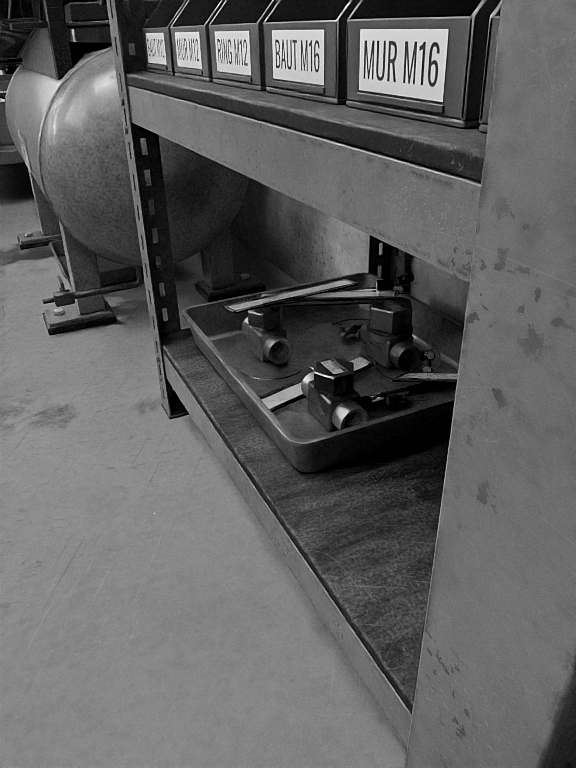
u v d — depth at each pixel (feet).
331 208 1.137
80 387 3.333
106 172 3.185
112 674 1.845
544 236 0.246
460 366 0.316
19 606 2.072
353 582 1.622
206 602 2.073
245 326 2.769
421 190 0.889
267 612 2.031
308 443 1.882
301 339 2.851
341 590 1.601
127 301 4.351
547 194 0.240
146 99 2.111
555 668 0.301
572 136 0.223
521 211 0.254
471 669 0.373
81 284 3.893
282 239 4.645
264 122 1.314
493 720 0.364
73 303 3.787
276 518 1.899
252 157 1.408
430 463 2.046
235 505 2.489
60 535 2.364
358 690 1.782
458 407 0.325
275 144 1.285
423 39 0.936
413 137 0.879
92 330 3.954
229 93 1.482
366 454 2.064
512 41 0.237
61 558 2.260
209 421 2.371
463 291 2.920
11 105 4.774
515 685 0.335
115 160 3.169
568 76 0.218
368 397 2.328
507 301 0.274
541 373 0.266
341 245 3.864
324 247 4.073
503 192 0.261
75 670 1.859
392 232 0.980
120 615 2.034
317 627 1.975
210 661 1.878
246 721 1.709
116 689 1.802
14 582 2.164
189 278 4.706
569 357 0.250
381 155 0.960
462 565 0.356
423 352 2.511
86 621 2.015
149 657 1.894
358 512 1.853
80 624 2.005
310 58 1.248
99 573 2.194
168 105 1.897
